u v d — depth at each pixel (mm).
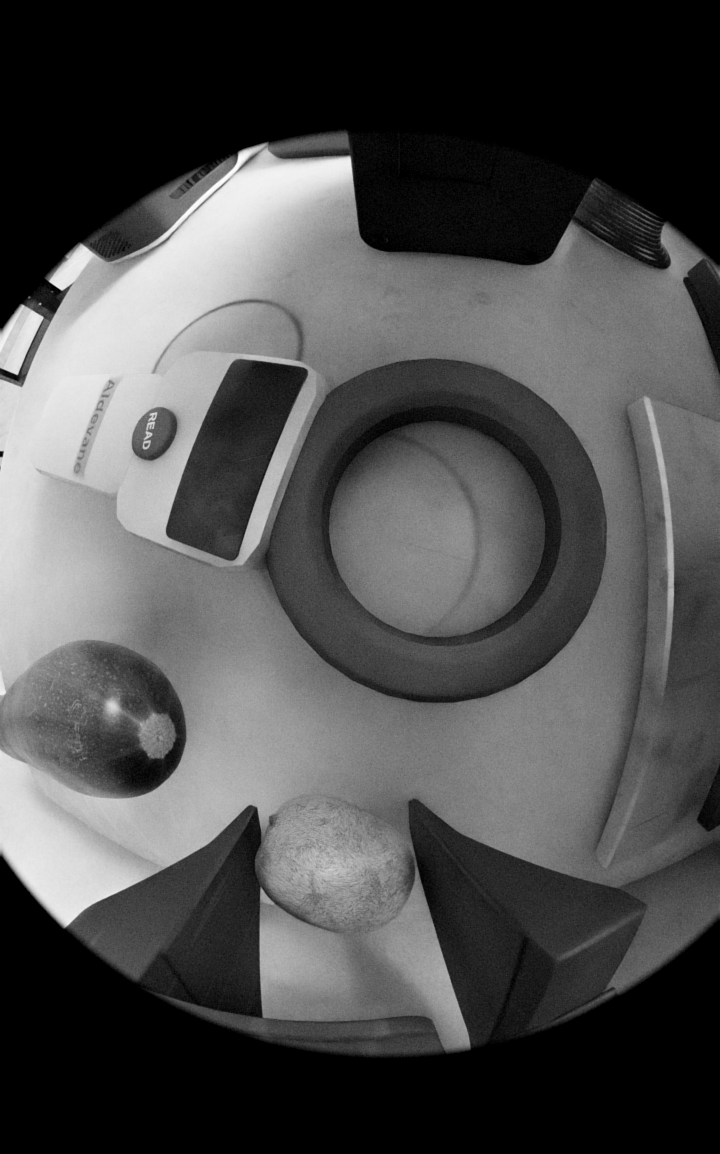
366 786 103
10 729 57
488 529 94
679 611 81
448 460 92
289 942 100
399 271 84
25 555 97
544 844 106
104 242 52
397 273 84
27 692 52
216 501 70
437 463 92
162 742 65
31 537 96
